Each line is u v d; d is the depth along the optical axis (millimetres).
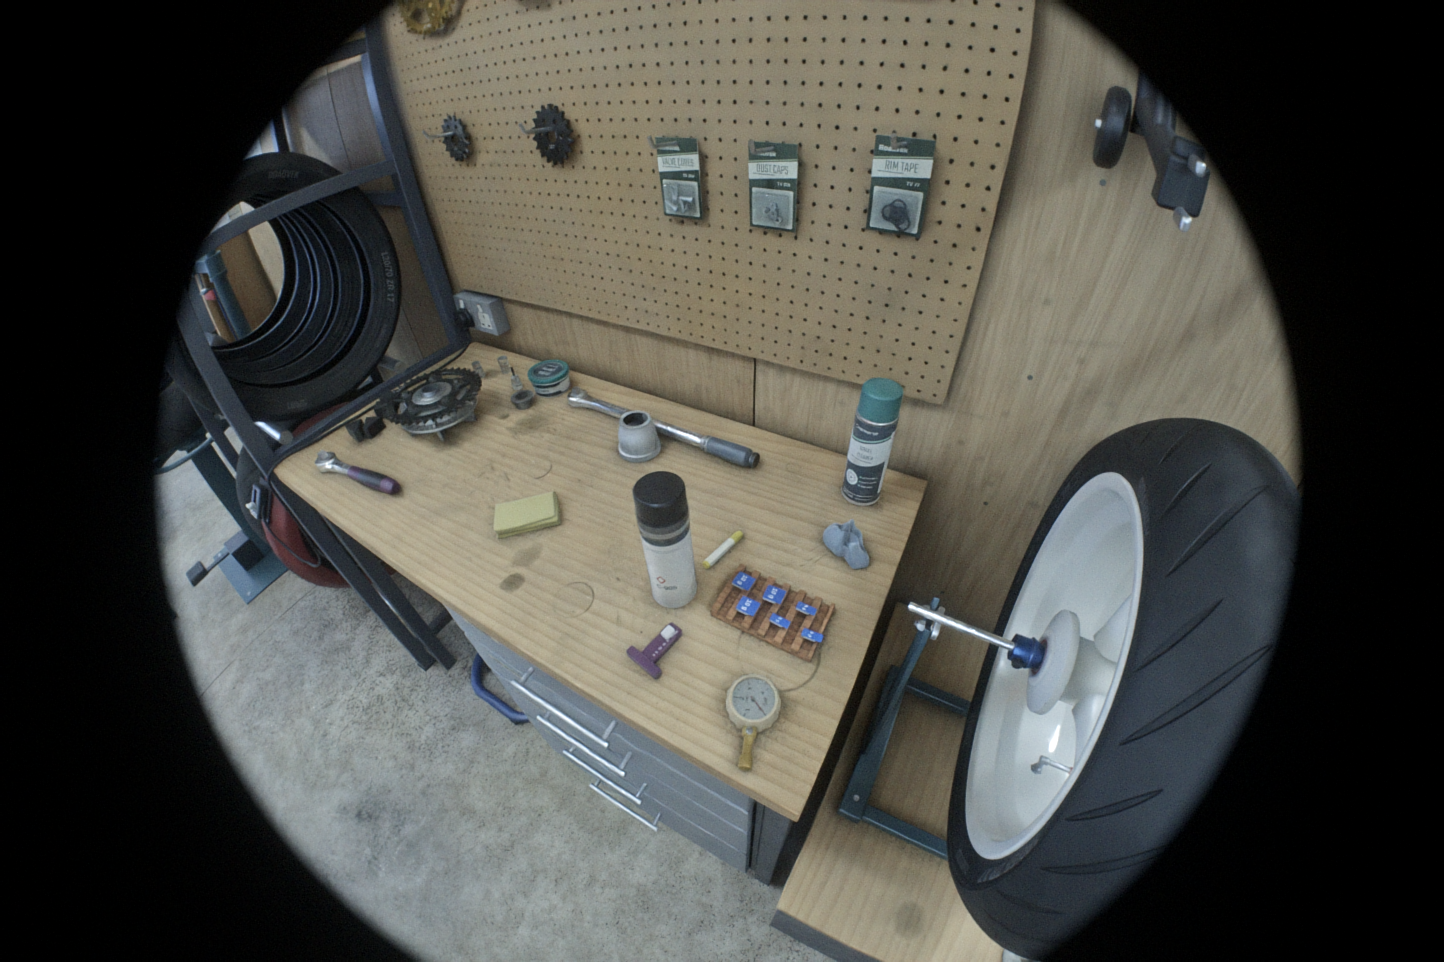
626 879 1132
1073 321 630
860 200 661
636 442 918
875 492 829
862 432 754
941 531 959
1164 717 288
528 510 826
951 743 885
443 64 830
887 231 658
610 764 749
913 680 953
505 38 744
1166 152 288
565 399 1110
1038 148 535
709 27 607
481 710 1454
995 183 568
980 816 562
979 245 620
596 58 703
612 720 685
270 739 1335
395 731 1394
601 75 717
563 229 945
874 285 741
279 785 1230
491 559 777
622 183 822
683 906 1089
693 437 952
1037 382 703
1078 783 333
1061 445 739
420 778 1297
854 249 706
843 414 910
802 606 679
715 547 787
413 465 953
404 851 1149
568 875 1136
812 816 1236
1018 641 564
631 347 1076
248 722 1365
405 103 955
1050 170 542
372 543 804
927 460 880
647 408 1077
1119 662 359
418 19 784
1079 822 313
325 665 1546
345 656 1575
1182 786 264
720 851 990
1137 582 377
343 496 891
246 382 976
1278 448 559
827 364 843
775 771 544
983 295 672
